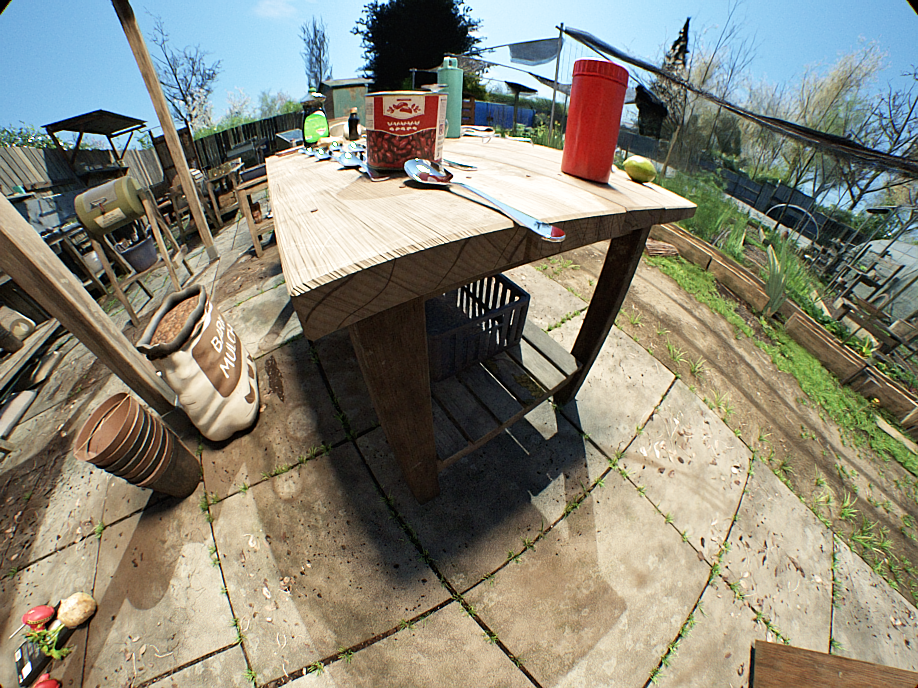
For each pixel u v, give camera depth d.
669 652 0.355
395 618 0.489
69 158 1.262
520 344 0.856
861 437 0.678
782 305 1.582
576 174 0.313
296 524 0.642
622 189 0.318
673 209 0.322
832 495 0.529
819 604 0.299
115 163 2.016
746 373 1.099
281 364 1.070
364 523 0.680
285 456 0.795
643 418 0.938
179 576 0.417
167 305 0.625
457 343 0.687
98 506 0.455
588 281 1.595
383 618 0.485
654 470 0.783
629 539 0.627
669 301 1.541
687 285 1.718
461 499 0.753
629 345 1.221
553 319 1.319
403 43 11.214
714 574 0.469
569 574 0.576
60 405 0.685
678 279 1.755
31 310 0.902
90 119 1.191
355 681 0.346
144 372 0.554
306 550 0.591
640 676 0.327
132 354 0.511
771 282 1.470
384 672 0.374
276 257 1.767
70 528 0.366
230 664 0.302
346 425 0.899
